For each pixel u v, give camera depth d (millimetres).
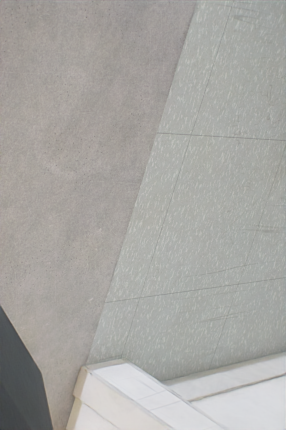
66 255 1531
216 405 1876
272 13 1668
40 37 1310
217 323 1953
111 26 1400
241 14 1607
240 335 2041
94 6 1360
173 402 1651
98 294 1631
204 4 1528
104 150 1497
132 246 1645
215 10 1554
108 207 1559
